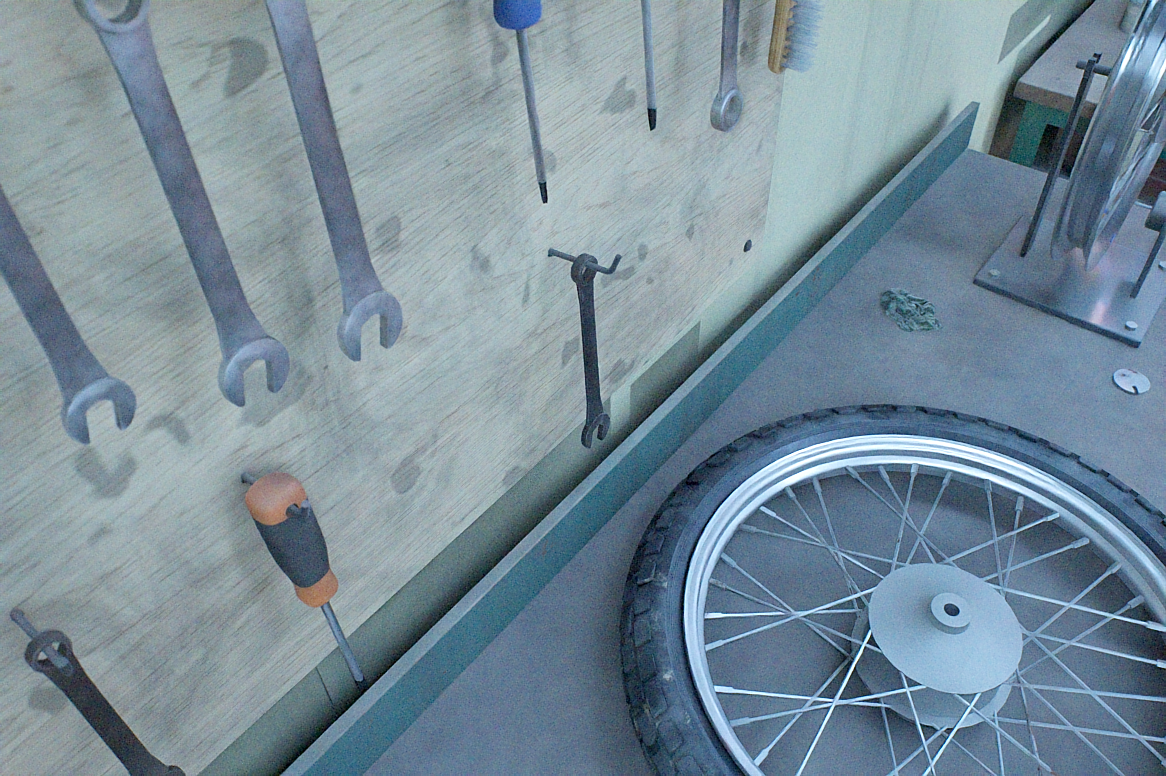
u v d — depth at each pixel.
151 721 0.595
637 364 0.942
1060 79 1.680
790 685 0.850
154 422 0.498
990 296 1.249
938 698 0.783
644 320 0.913
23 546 0.465
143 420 0.492
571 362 0.833
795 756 0.802
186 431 0.519
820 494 0.951
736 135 0.901
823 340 1.191
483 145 0.615
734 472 0.931
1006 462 0.945
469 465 0.771
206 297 0.442
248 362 0.473
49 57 0.377
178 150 0.398
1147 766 0.786
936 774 0.787
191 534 0.555
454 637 0.822
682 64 0.768
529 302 0.738
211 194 0.467
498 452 0.799
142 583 0.540
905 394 1.118
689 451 1.059
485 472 0.796
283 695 0.699
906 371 1.147
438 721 0.832
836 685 0.849
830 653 0.872
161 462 0.514
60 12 0.373
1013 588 0.919
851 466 0.969
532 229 0.700
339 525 0.666
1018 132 1.754
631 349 0.917
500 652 0.880
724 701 0.840
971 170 1.478
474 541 0.869
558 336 0.796
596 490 0.930
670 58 0.750
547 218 0.709
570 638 0.890
